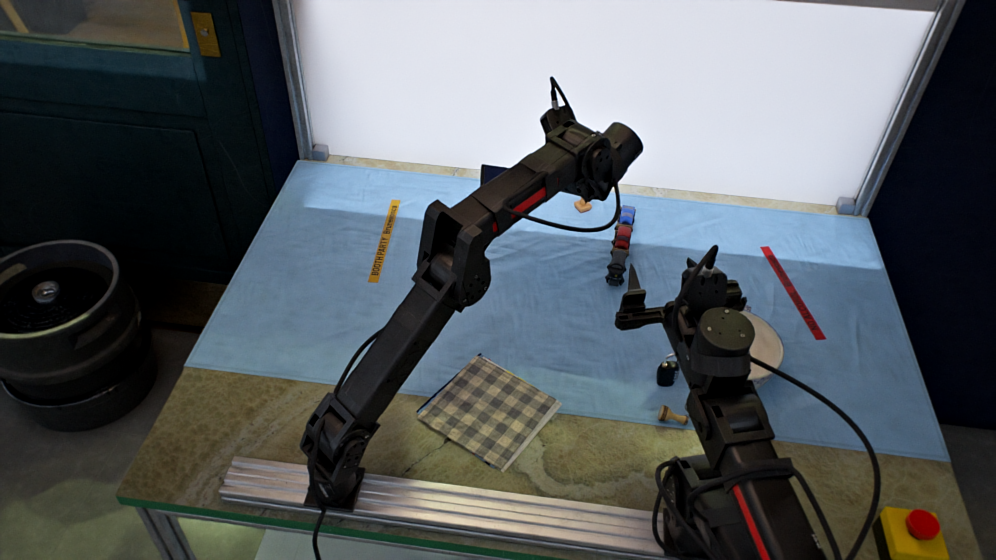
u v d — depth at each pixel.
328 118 1.671
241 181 2.028
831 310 1.421
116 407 2.183
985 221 1.791
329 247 1.510
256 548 1.945
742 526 0.895
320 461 1.042
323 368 1.291
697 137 1.582
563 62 1.509
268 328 1.352
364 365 1.015
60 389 2.050
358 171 1.692
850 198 1.626
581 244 1.536
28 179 2.136
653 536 1.056
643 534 1.057
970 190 1.741
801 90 1.483
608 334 1.363
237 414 1.220
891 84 1.451
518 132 1.631
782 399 1.269
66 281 2.097
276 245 1.510
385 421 1.218
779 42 1.425
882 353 1.348
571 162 1.039
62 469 2.093
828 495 1.143
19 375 1.989
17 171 2.122
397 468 1.157
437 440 1.195
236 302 1.395
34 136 2.029
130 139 1.991
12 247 2.330
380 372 1.001
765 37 1.422
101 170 2.077
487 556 1.109
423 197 1.632
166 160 2.022
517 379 1.280
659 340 1.356
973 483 2.138
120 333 2.088
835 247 1.550
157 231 2.205
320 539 1.725
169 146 1.989
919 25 1.370
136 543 1.947
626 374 1.299
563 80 1.536
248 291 1.416
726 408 0.867
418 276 1.010
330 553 1.702
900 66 1.425
